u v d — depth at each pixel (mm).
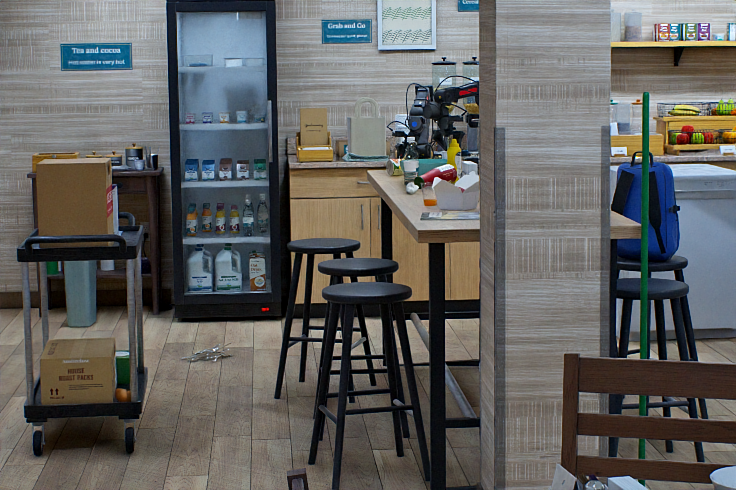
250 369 7371
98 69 9038
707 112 9341
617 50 9252
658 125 9116
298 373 7270
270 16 8403
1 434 6176
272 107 8468
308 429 6207
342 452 5850
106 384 5837
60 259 5740
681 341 5432
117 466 5688
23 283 5753
